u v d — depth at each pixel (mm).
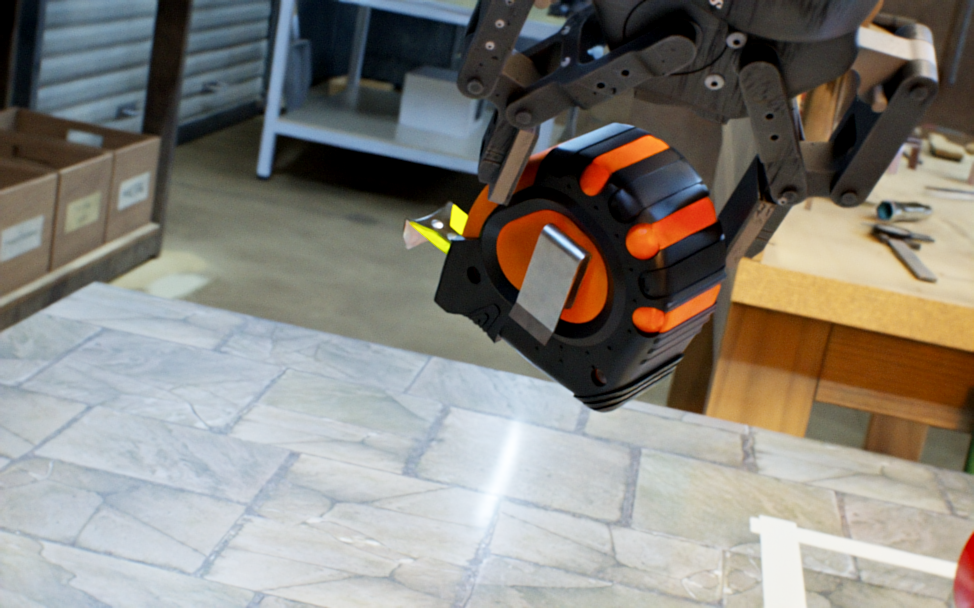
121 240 3982
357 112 5980
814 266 1279
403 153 5458
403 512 901
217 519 845
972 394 1327
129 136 4145
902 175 1976
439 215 598
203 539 817
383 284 4433
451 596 805
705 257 514
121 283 3962
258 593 769
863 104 490
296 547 828
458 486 956
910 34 472
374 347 1208
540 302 529
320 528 858
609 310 514
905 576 946
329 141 5487
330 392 1085
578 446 1069
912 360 1328
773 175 496
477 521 908
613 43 464
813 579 915
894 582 933
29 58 4436
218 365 1098
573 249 511
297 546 830
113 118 5175
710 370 2496
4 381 990
